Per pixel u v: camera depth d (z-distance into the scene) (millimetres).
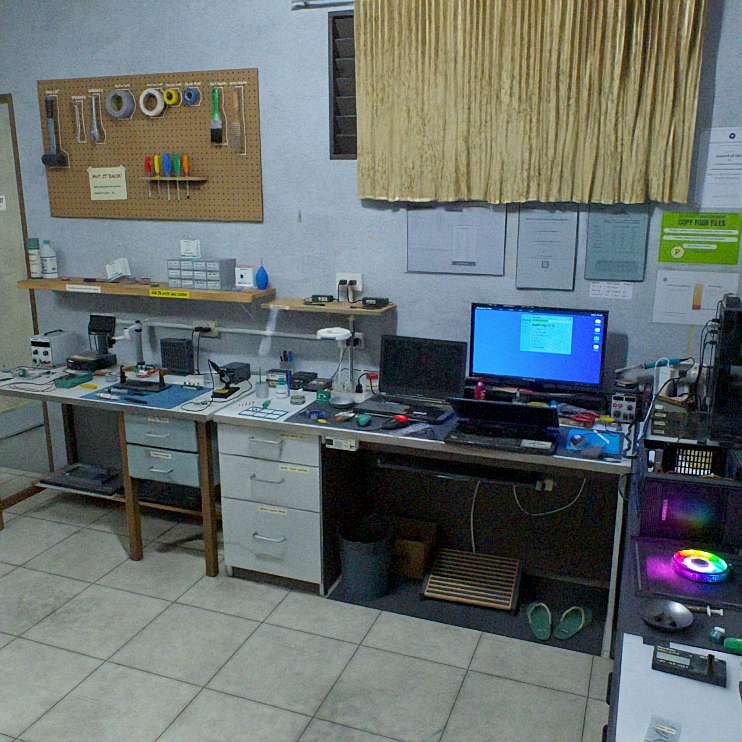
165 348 3494
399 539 3107
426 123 2907
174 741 2219
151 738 2231
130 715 2327
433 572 3046
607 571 3044
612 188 2722
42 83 3532
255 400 3102
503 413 2636
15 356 4818
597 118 2679
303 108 3124
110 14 3342
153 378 3446
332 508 2985
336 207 3175
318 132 3126
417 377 3056
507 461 2583
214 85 3222
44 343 3611
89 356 3568
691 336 2794
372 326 3245
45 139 3601
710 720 1232
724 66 2555
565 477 3014
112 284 3482
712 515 1799
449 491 3212
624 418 2786
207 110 3261
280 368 3377
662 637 1451
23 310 4841
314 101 3100
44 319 3894
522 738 2233
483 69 2782
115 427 3895
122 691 2436
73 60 3466
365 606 2920
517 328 2919
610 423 2813
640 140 2652
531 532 3122
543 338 2893
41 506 3823
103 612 2883
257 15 3101
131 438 3099
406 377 3077
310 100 3105
